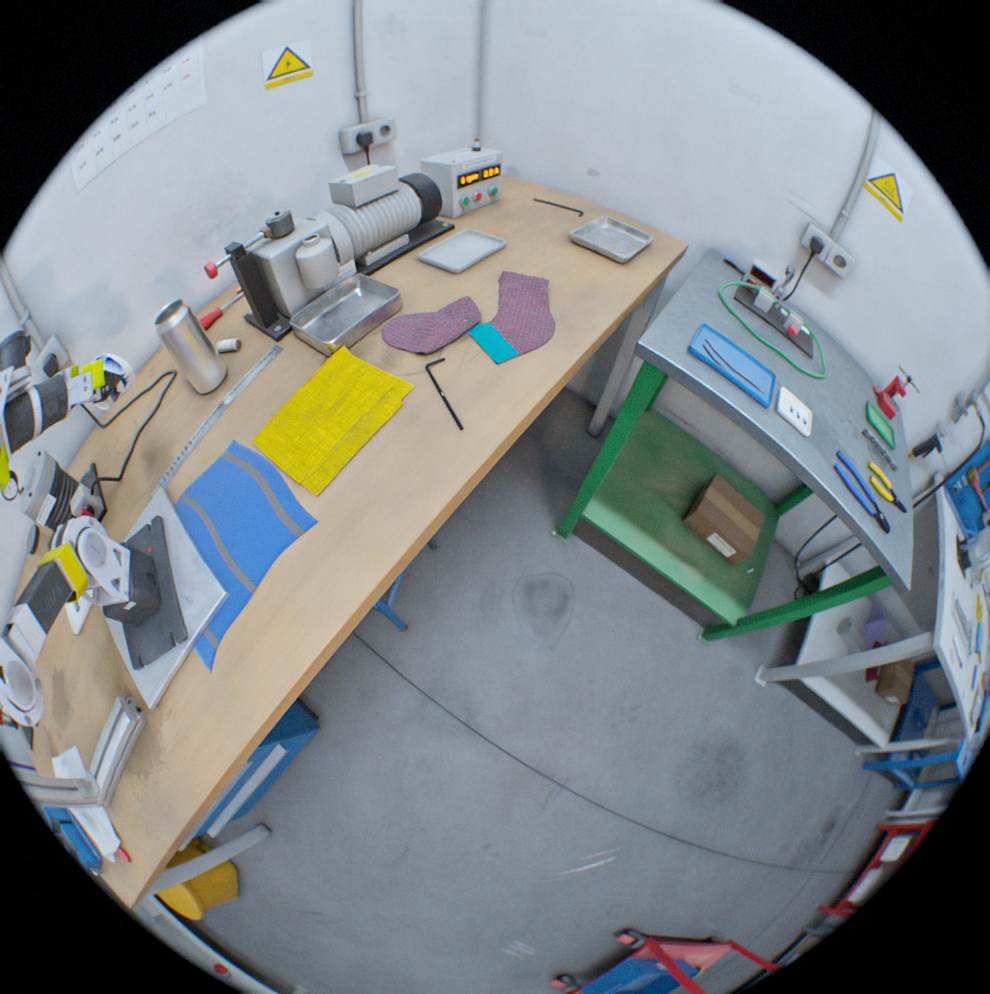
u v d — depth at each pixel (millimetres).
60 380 175
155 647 307
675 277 910
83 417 432
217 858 490
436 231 653
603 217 703
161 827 205
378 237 553
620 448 806
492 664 1179
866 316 520
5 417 90
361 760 1018
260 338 534
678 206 712
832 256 471
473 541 1347
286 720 858
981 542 288
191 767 268
